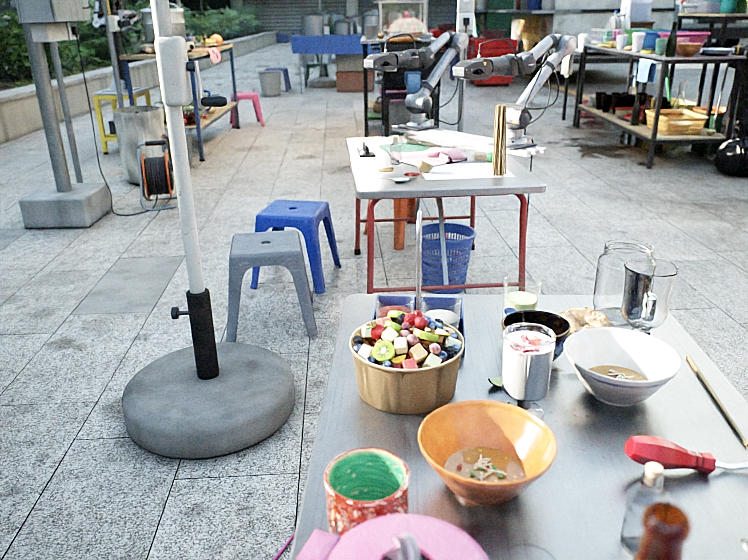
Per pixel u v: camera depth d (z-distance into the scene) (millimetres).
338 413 894
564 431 849
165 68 1448
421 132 2811
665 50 4343
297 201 2695
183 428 1588
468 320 1154
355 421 876
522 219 2131
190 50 4849
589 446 819
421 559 528
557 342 962
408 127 2875
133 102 4678
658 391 933
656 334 1094
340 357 1038
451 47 2884
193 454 1605
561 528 691
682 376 970
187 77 1476
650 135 4419
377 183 2068
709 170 4351
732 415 876
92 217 3417
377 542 520
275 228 2797
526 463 753
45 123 3301
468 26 3560
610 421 868
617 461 791
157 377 1780
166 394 1699
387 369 855
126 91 5019
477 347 1062
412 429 857
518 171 2191
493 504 725
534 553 660
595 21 8667
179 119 1507
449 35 2856
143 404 1663
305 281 2170
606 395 879
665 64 4148
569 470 777
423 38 4875
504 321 1018
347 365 1014
